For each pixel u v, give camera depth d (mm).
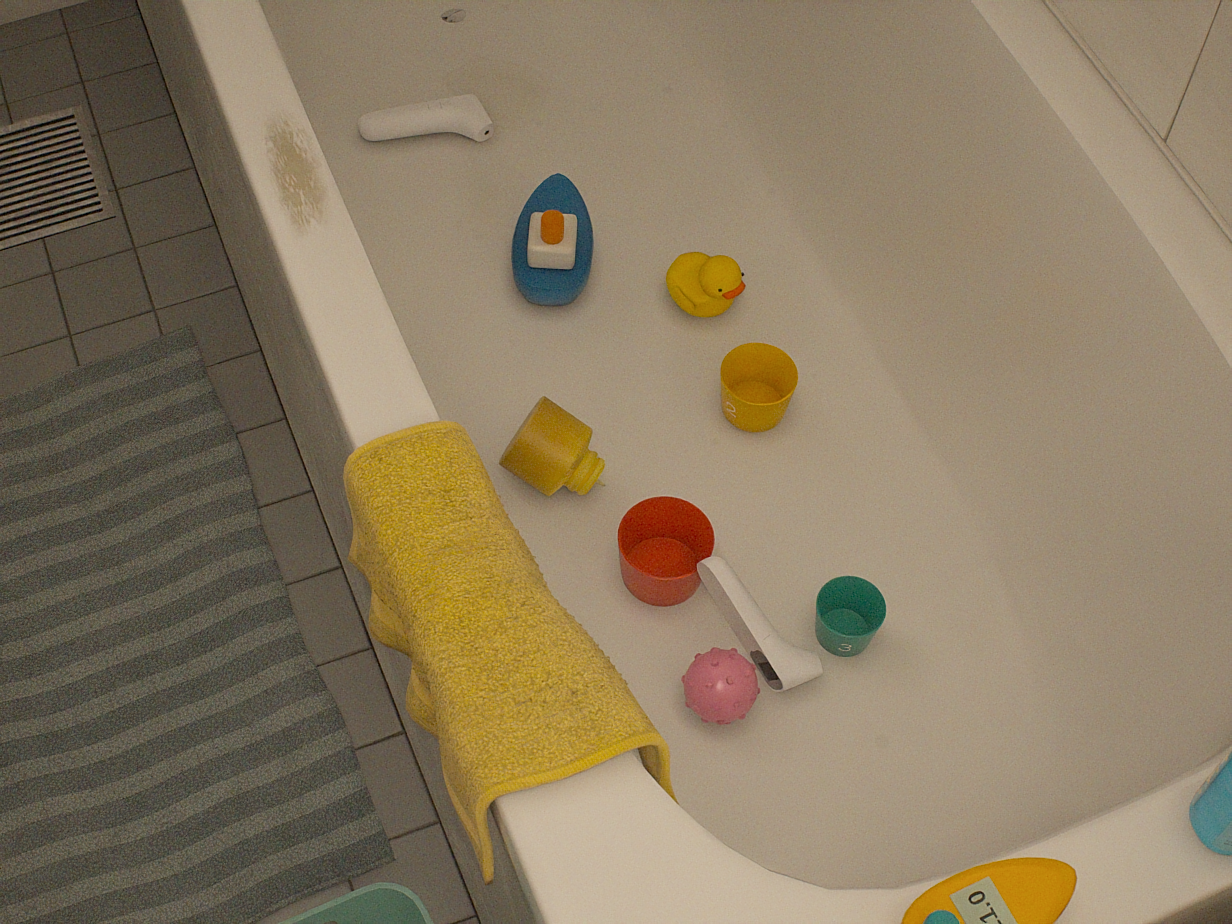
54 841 1615
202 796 1649
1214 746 1256
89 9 2247
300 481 1855
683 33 2005
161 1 1782
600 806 1060
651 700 1558
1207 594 1345
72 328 1954
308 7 2024
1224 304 1304
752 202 1886
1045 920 998
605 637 1592
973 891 1005
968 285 1620
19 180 2070
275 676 1722
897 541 1662
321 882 1607
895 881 1424
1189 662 1370
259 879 1605
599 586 1622
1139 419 1410
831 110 1776
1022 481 1602
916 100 1620
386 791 1666
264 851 1621
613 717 1080
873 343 1772
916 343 1721
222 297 1987
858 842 1478
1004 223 1536
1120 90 1422
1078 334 1470
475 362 1757
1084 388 1481
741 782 1515
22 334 1947
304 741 1685
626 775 1072
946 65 1551
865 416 1738
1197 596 1360
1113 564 1484
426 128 1906
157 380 1913
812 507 1681
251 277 1704
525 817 1053
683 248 1853
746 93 1922
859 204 1767
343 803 1651
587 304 1807
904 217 1696
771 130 1890
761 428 1718
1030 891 1007
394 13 2031
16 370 1919
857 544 1659
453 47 2006
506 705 1085
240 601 1766
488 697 1088
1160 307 1345
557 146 1928
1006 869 1015
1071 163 1413
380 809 1655
